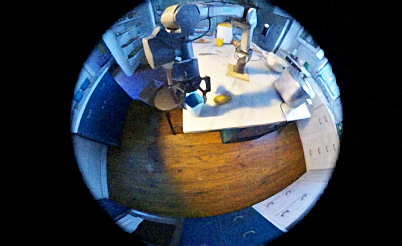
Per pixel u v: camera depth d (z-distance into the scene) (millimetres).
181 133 1281
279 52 1411
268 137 1324
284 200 615
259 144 1270
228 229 476
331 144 530
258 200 902
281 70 557
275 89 516
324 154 650
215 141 1264
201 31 976
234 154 1199
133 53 1435
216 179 1051
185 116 386
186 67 182
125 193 787
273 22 930
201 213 828
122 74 1901
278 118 414
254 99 452
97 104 625
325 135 681
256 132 862
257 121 397
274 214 471
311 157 951
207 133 1305
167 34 101
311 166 900
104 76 668
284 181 999
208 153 1191
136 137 1196
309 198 353
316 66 799
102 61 1333
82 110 375
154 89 1468
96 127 616
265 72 596
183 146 1208
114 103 978
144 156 1095
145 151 1126
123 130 1216
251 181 1038
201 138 1270
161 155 1131
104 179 735
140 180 937
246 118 399
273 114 422
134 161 1040
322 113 744
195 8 77
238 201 914
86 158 507
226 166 1128
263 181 1029
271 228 303
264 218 481
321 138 767
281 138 1326
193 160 1141
